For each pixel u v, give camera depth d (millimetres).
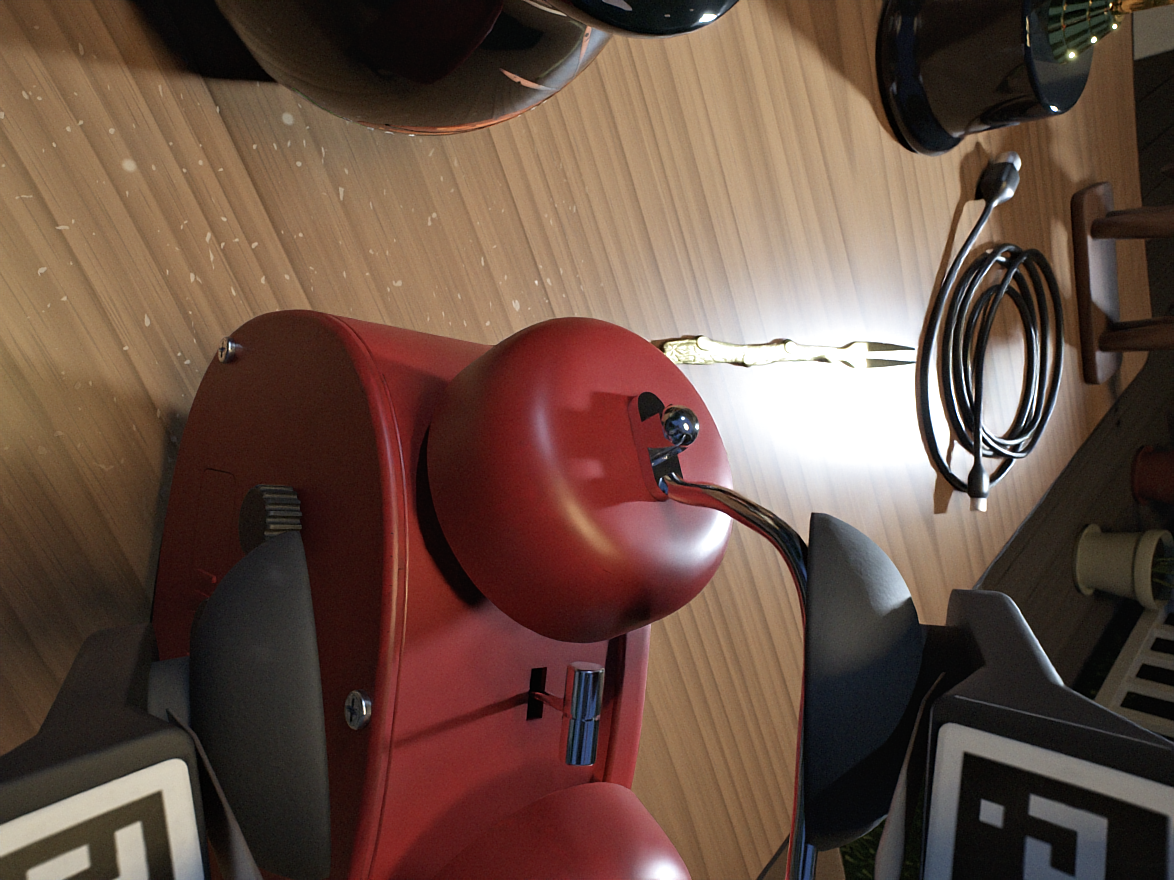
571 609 116
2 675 179
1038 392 509
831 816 94
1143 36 1469
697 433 119
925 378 420
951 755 78
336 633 129
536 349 119
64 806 69
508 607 119
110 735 73
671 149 299
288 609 93
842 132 367
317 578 135
